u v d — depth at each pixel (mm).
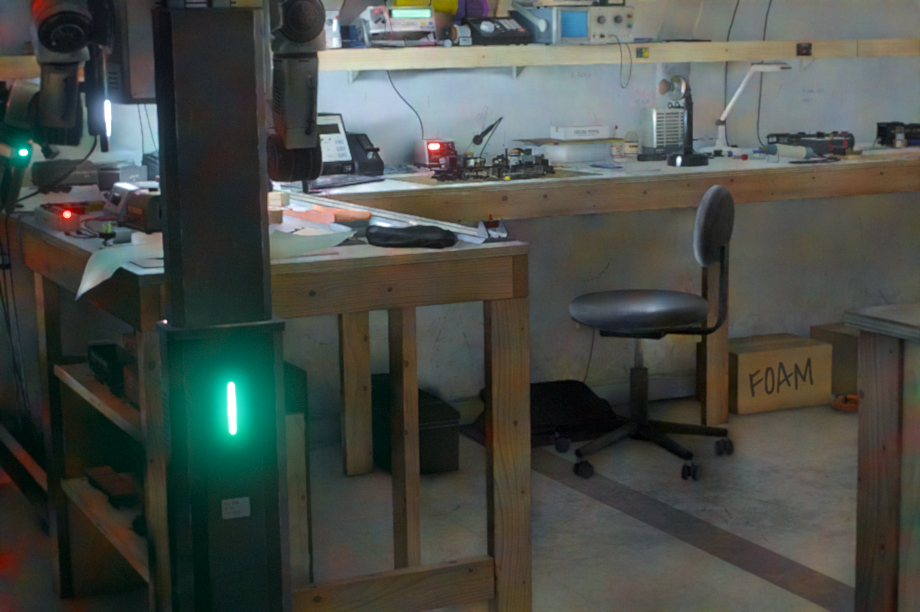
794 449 5309
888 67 6352
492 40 5271
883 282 6485
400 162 5517
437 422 5059
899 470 2436
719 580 4041
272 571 2722
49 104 2794
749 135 6114
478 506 4723
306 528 3293
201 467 2650
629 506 4696
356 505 4757
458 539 4413
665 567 4148
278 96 2865
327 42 5099
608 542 4363
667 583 4026
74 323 5112
